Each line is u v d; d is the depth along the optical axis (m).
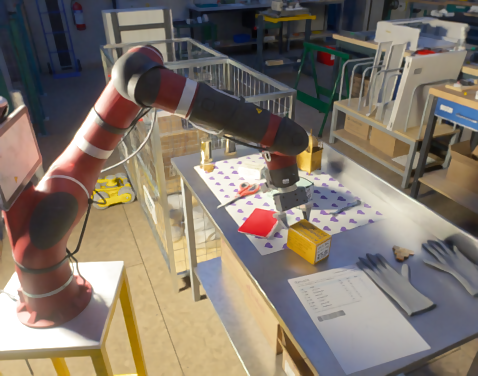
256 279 1.077
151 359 1.840
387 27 3.692
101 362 1.073
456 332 0.915
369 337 0.907
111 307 1.158
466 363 1.792
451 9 6.538
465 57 3.215
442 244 1.174
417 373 1.754
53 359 1.515
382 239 1.217
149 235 2.660
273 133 0.948
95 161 1.119
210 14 7.189
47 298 1.082
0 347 1.036
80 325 1.093
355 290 1.034
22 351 1.037
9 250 2.550
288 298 1.015
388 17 8.620
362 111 3.446
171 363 1.820
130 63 0.856
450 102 2.464
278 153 1.043
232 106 0.911
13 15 4.031
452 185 2.761
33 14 6.139
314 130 4.188
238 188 1.496
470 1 6.323
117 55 3.129
